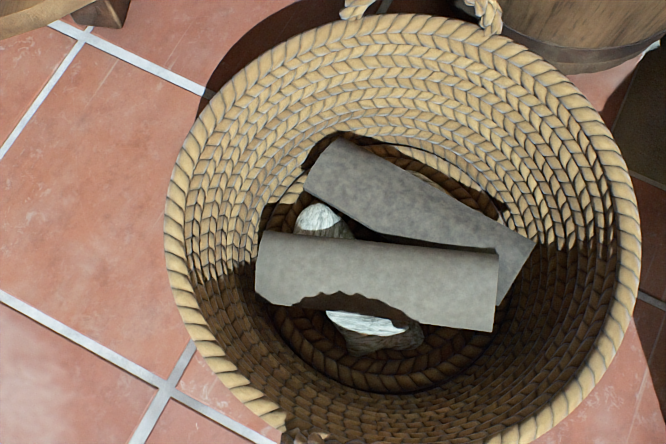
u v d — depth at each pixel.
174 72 0.590
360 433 0.384
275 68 0.444
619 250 0.399
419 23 0.445
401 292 0.445
